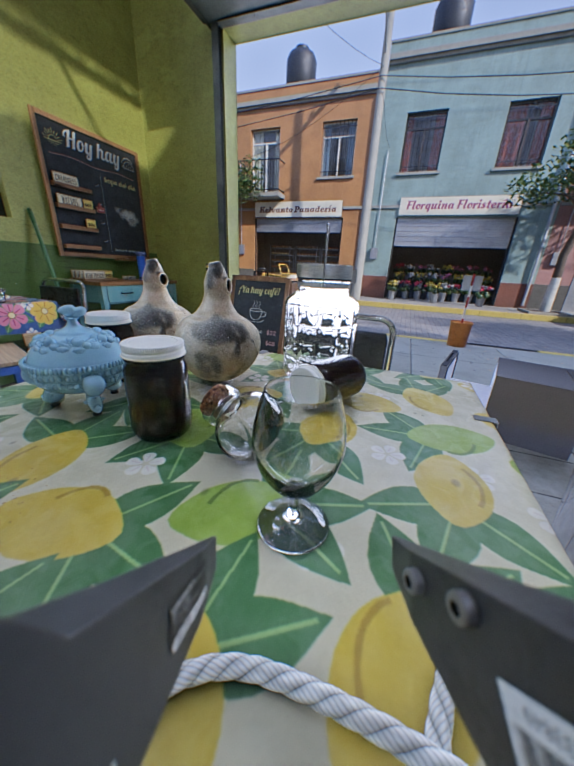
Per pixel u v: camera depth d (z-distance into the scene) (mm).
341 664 175
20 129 1986
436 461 371
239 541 249
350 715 143
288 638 186
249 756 140
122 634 51
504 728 50
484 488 327
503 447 410
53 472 318
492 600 53
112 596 53
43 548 234
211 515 274
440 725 144
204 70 2471
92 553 233
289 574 225
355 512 286
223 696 159
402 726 137
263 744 144
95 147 2422
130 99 2650
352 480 329
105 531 252
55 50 2088
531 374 1868
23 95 1970
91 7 2246
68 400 480
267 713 154
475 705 57
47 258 2186
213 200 2805
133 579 60
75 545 238
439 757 127
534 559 247
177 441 384
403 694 163
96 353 410
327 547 248
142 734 55
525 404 1771
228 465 344
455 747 146
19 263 2107
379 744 135
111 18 2389
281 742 145
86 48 2263
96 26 2300
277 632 188
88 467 328
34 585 208
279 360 745
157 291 611
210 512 277
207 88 2507
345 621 196
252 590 212
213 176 2731
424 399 555
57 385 398
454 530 271
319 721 152
